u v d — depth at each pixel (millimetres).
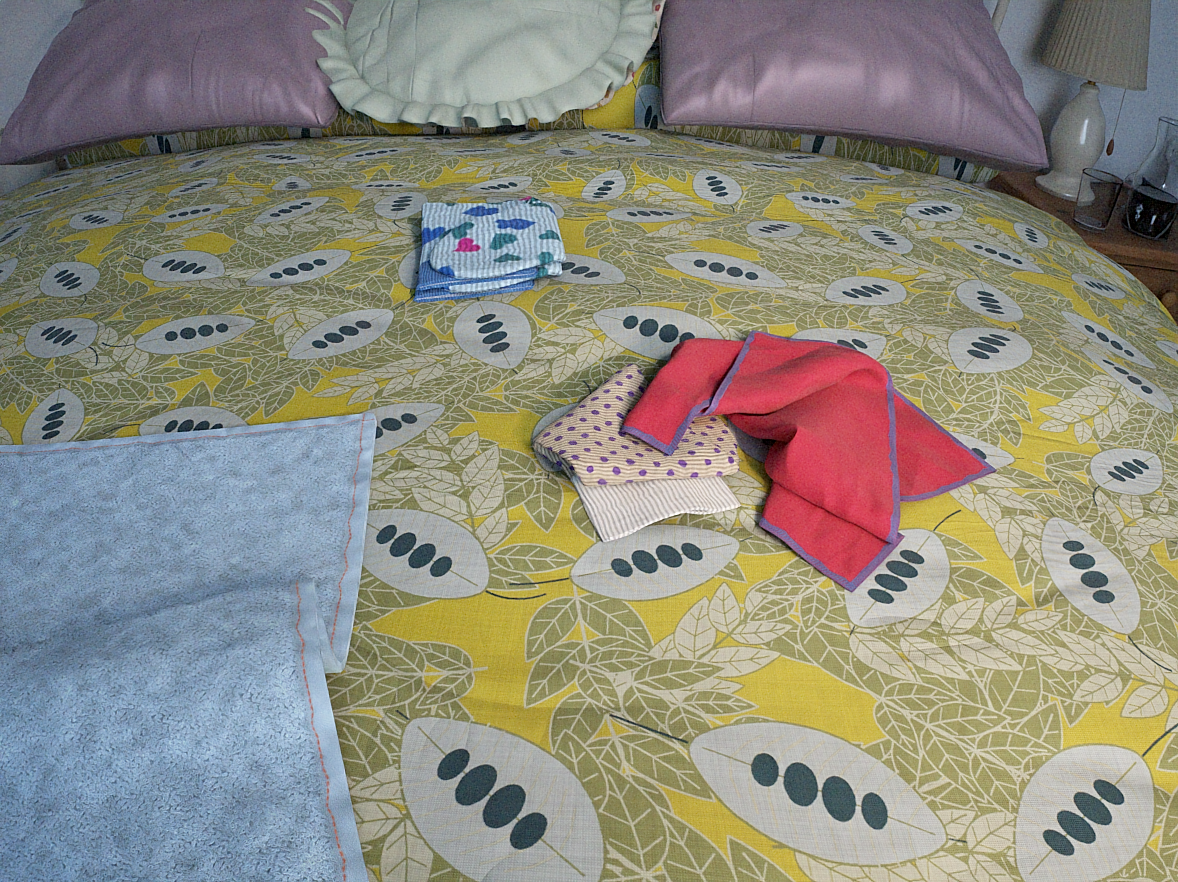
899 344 523
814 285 598
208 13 956
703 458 401
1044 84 1351
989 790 273
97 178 900
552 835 254
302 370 503
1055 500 405
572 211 703
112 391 480
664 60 986
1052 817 263
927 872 246
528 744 289
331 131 1124
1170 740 286
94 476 415
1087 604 344
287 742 271
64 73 935
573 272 601
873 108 924
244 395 479
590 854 248
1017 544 376
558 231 611
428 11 952
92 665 283
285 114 938
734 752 286
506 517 388
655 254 628
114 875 224
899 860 249
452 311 553
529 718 300
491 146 919
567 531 382
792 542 370
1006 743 288
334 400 473
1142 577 359
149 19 953
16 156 973
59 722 263
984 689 309
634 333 513
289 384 489
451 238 601
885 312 570
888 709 302
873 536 377
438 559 369
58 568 358
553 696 310
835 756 285
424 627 337
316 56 959
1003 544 376
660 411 410
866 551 370
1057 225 899
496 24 945
